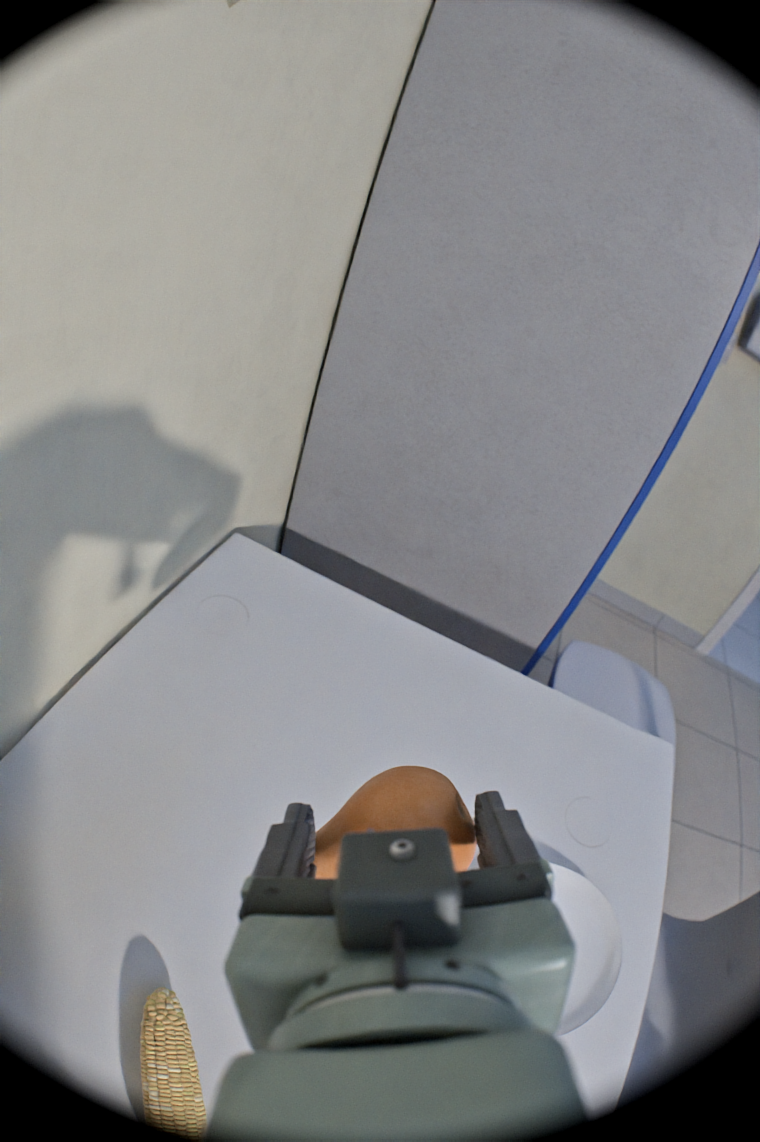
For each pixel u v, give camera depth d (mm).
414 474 813
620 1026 334
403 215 612
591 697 1102
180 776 470
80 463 403
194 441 565
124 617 584
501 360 672
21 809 385
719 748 1648
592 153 476
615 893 463
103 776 442
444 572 884
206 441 589
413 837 142
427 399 743
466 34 431
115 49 192
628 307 567
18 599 391
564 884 455
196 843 423
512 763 579
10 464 326
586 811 545
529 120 480
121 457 455
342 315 722
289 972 108
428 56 468
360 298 699
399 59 466
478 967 106
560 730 632
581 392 651
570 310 600
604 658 1218
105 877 369
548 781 569
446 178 564
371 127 523
